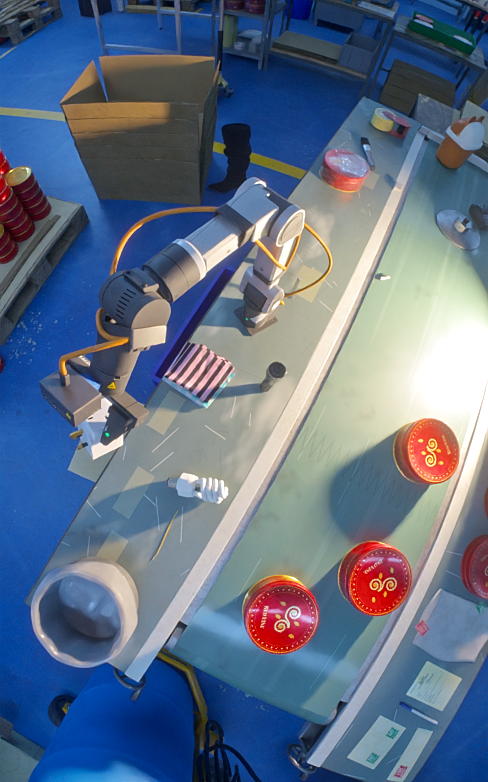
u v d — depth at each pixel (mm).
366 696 586
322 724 590
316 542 685
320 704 590
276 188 1868
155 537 685
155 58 1324
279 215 377
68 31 2632
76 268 1719
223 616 647
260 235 390
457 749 1072
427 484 712
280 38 2055
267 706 1189
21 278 1543
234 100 2135
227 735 1153
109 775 555
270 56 2368
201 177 1612
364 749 549
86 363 433
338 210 904
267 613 598
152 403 757
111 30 2585
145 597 652
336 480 718
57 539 1377
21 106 2193
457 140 866
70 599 639
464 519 683
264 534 691
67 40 2554
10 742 1052
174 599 652
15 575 1331
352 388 770
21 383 1557
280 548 683
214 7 1865
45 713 1164
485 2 1661
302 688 601
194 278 352
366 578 611
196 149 1400
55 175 1923
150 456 728
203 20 2623
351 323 817
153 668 1082
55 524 1394
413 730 555
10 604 1296
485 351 798
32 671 1217
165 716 843
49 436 1492
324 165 892
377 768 532
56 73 2333
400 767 528
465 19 3149
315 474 722
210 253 351
